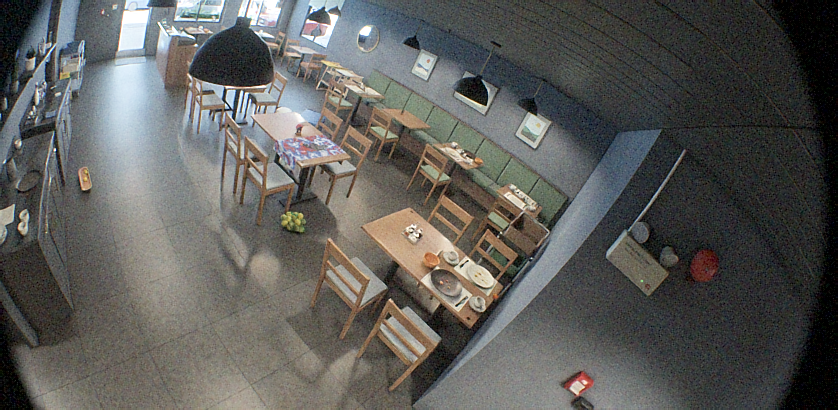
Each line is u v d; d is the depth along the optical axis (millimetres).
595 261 1203
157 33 5207
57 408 672
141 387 1312
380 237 2577
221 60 785
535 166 5219
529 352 1492
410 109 6323
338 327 2560
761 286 667
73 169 2132
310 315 2534
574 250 1306
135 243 2116
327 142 3532
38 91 1328
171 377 1514
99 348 1277
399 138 5750
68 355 1031
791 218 253
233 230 2862
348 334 2546
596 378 1274
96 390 1041
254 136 4405
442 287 2370
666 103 546
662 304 1026
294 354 2175
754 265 697
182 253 2348
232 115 4338
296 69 8133
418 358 1934
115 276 1772
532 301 1429
